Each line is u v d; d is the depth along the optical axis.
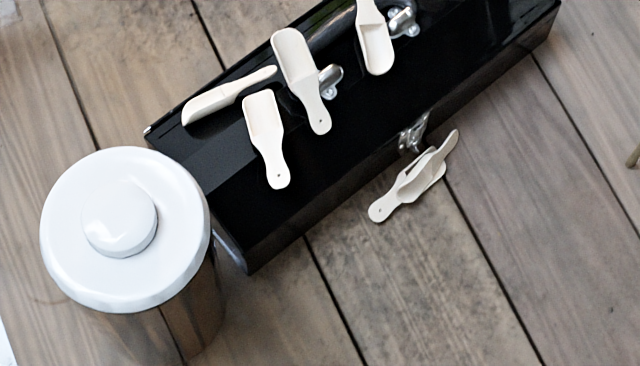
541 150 1.009
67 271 0.721
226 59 1.048
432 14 0.959
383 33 0.940
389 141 0.938
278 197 0.903
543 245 0.969
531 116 1.024
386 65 0.934
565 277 0.957
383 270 0.960
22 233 0.973
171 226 0.735
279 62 0.892
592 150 1.010
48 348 0.928
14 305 0.944
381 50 0.938
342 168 0.921
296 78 0.910
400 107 0.940
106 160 0.755
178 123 0.934
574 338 0.933
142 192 0.730
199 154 0.901
